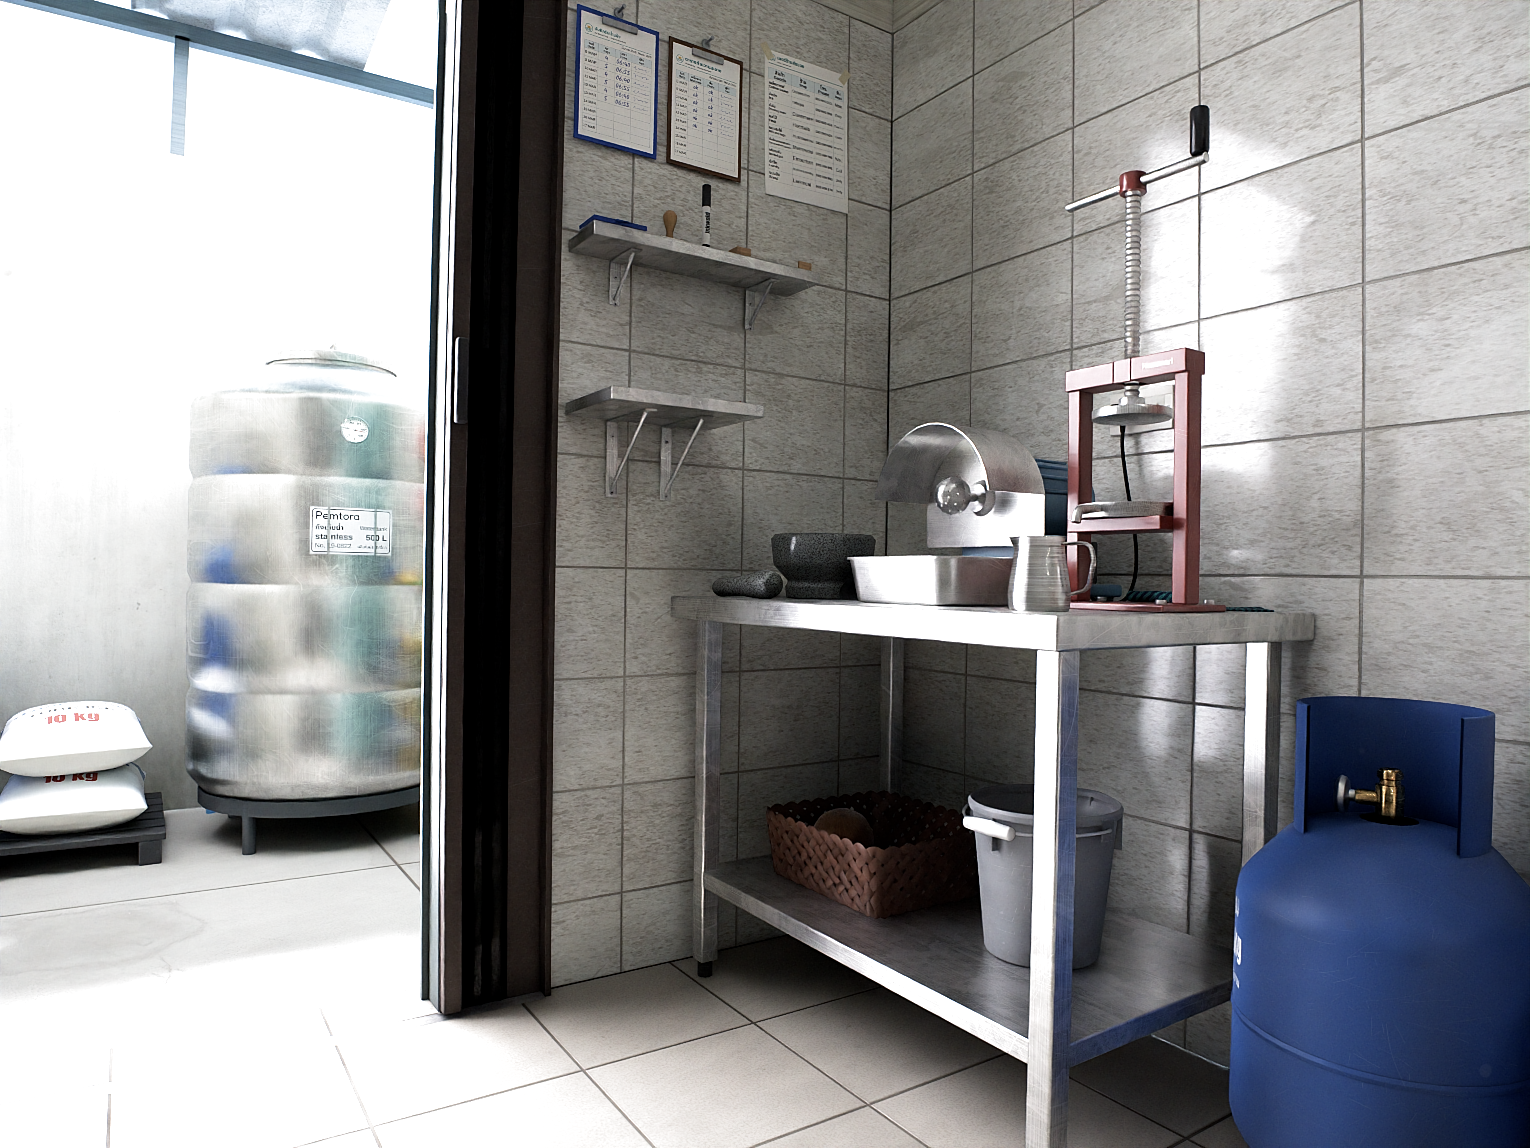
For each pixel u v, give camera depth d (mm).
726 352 1902
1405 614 1255
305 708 2445
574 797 1735
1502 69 1159
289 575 2437
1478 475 1184
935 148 2013
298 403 2436
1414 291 1247
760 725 1955
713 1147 1235
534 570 1685
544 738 1684
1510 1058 937
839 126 2046
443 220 1628
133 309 2839
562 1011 1622
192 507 2533
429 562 1650
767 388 1956
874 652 2117
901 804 1881
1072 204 1379
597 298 1749
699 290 1866
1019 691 1809
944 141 1990
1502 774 1158
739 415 1692
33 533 2710
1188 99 1524
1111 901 1631
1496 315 1168
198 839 2599
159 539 2886
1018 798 1506
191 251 2921
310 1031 1522
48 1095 1298
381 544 2537
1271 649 1341
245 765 2433
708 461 1881
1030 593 1171
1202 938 1490
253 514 2430
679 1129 1275
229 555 2443
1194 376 1222
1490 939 938
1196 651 1507
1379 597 1282
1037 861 1115
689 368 1856
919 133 2054
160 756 2892
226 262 2975
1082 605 1282
